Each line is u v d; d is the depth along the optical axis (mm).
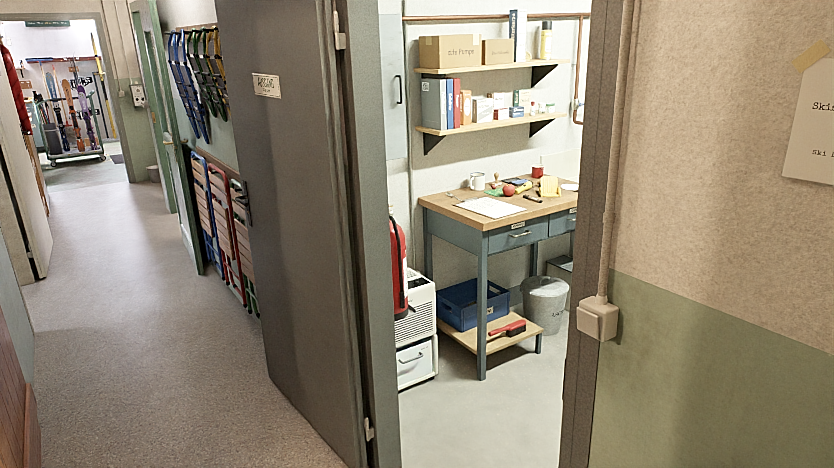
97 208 6167
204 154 3749
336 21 1675
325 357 2258
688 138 846
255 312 3336
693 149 843
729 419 889
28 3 6172
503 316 3210
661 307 952
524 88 3206
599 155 991
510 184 2947
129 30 6754
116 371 3102
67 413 2765
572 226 2947
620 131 929
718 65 786
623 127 940
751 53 746
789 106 721
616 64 922
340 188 1860
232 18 2217
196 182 3957
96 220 5752
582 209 1051
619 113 918
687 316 913
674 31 829
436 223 2941
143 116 7093
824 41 674
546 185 2972
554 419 2596
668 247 916
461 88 2970
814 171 710
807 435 791
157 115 5545
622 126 929
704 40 795
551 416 2617
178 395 2873
